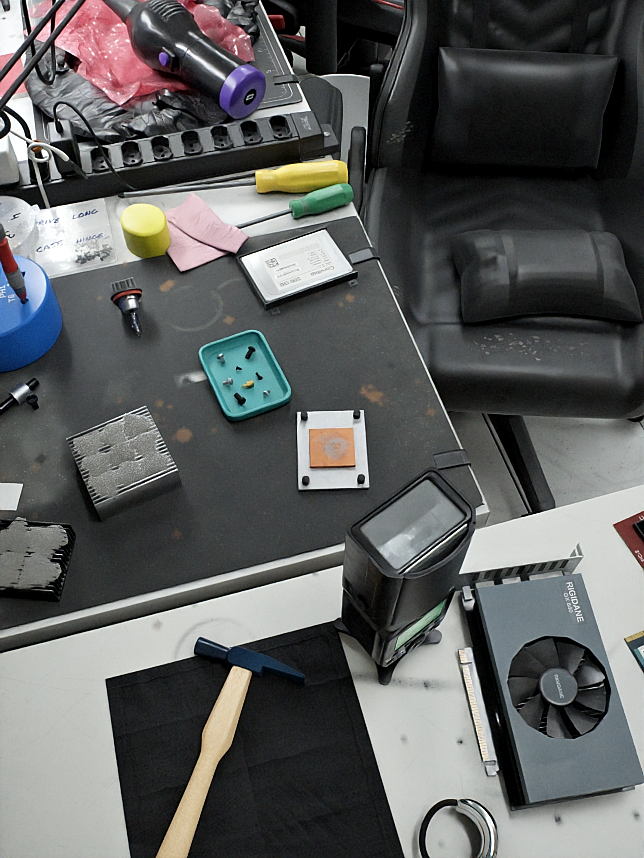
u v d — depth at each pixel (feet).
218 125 3.138
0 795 1.941
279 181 3.035
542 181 4.654
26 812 1.920
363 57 6.832
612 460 5.323
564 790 1.839
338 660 2.120
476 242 4.086
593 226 4.478
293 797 1.937
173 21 3.238
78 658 2.127
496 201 4.560
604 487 5.214
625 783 1.845
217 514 2.345
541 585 2.093
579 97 4.239
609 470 5.282
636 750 1.992
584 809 1.919
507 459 5.331
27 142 2.897
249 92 3.250
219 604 2.208
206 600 2.348
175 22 3.240
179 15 3.256
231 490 2.387
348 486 2.378
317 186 3.054
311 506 2.358
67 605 2.195
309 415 2.513
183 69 3.267
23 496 2.378
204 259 2.887
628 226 4.383
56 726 2.031
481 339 4.036
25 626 2.174
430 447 2.464
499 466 5.303
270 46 3.621
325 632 2.161
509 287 3.947
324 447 2.439
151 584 2.228
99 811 1.922
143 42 3.270
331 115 3.899
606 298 3.976
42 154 3.004
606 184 4.628
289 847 1.877
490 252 3.998
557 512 2.354
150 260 2.893
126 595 2.211
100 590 2.219
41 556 2.193
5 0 3.811
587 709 2.003
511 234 4.048
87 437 2.378
